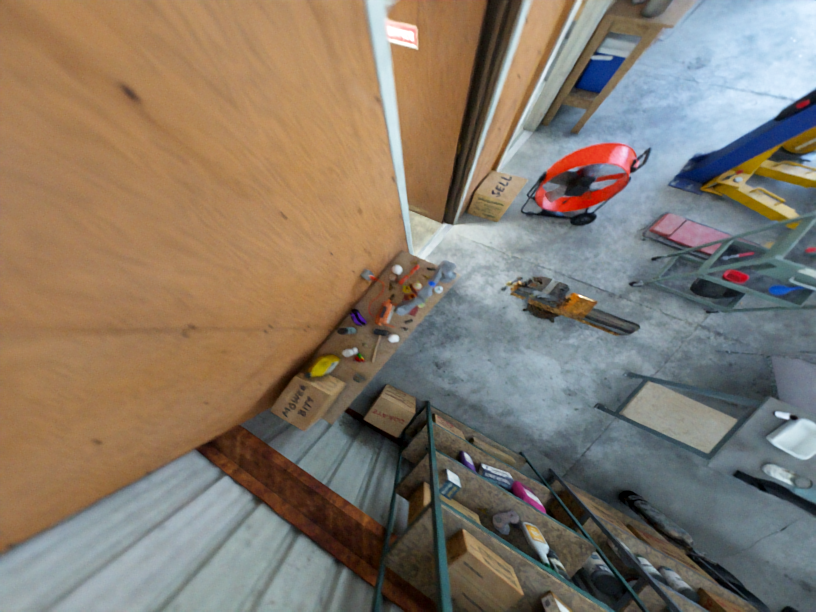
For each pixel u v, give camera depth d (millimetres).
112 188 309
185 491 1030
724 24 2178
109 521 829
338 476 1508
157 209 362
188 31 271
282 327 954
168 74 281
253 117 380
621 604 1153
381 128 628
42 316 340
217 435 1189
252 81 348
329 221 724
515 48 912
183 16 262
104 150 282
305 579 928
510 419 2115
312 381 1298
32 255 293
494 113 1200
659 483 1875
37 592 635
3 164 237
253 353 910
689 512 1822
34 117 233
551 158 2316
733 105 2089
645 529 1764
